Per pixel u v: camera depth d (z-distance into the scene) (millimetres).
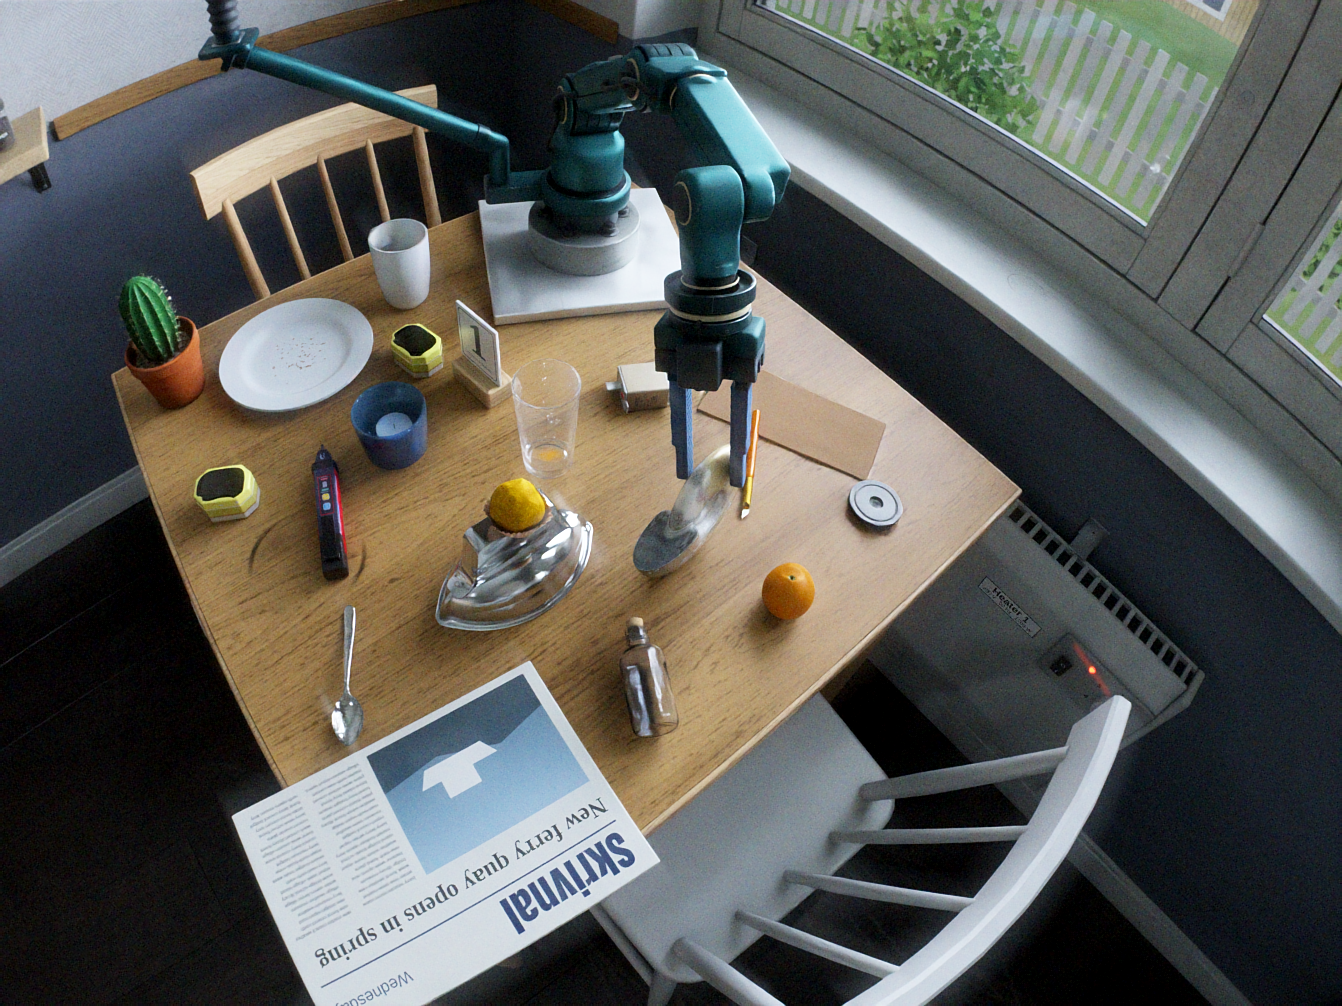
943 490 815
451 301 899
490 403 792
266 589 637
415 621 642
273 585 640
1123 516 899
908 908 1206
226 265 1311
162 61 950
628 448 792
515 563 640
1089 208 883
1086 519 950
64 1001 845
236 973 977
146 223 1124
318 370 795
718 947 754
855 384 898
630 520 738
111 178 1017
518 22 1373
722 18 1184
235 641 602
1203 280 801
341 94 710
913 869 1251
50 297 1056
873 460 822
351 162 1364
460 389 813
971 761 1387
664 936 755
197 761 1180
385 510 707
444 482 736
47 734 1132
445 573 675
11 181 868
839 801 873
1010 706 1100
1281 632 765
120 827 1072
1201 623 863
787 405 854
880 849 1269
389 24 1207
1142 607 933
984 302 889
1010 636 1034
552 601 672
